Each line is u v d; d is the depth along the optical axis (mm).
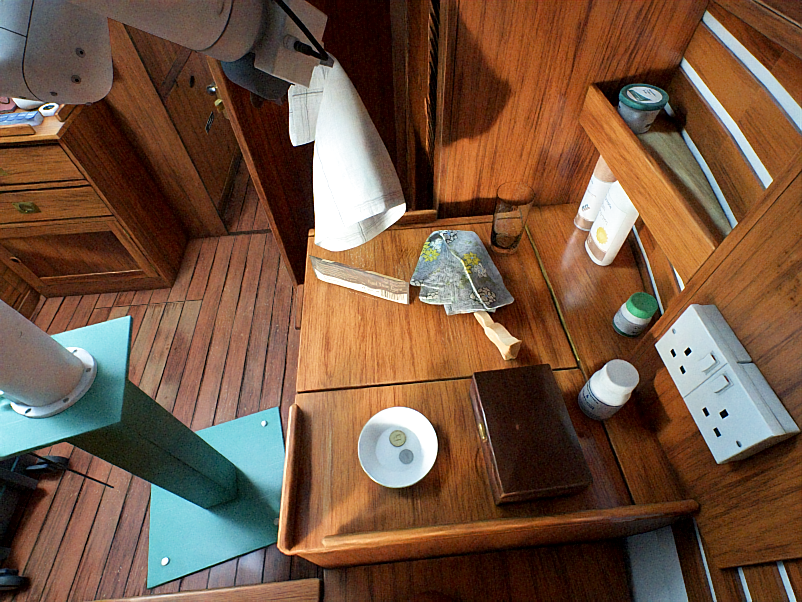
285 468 538
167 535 1182
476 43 614
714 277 449
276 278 1784
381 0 1180
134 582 1127
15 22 264
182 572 1127
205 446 1102
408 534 487
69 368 658
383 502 534
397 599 642
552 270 765
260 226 1986
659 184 525
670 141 642
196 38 305
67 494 1270
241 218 2025
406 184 1803
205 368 1523
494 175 806
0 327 549
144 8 266
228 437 1350
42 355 610
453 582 653
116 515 1230
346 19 1006
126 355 717
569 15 595
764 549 414
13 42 266
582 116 706
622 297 723
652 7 596
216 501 1206
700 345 440
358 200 522
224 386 1477
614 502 526
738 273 417
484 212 880
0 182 1304
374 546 520
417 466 548
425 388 629
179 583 1123
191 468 986
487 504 529
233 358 1546
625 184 598
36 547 1185
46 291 1716
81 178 1316
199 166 1813
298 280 1070
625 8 594
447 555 678
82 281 1688
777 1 254
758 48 501
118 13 264
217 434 1357
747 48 519
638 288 734
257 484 1259
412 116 1299
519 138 746
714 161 572
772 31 257
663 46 640
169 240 1766
